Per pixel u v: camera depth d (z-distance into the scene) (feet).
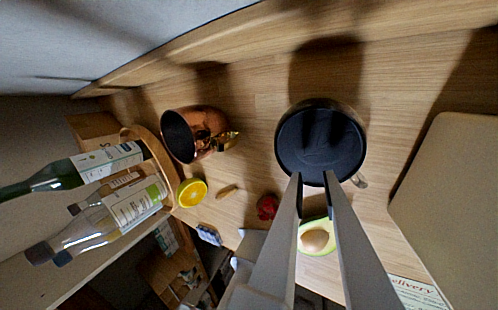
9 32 0.307
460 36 0.320
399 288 0.657
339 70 0.485
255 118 0.718
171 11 0.316
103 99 1.694
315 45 0.462
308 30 0.354
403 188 0.461
